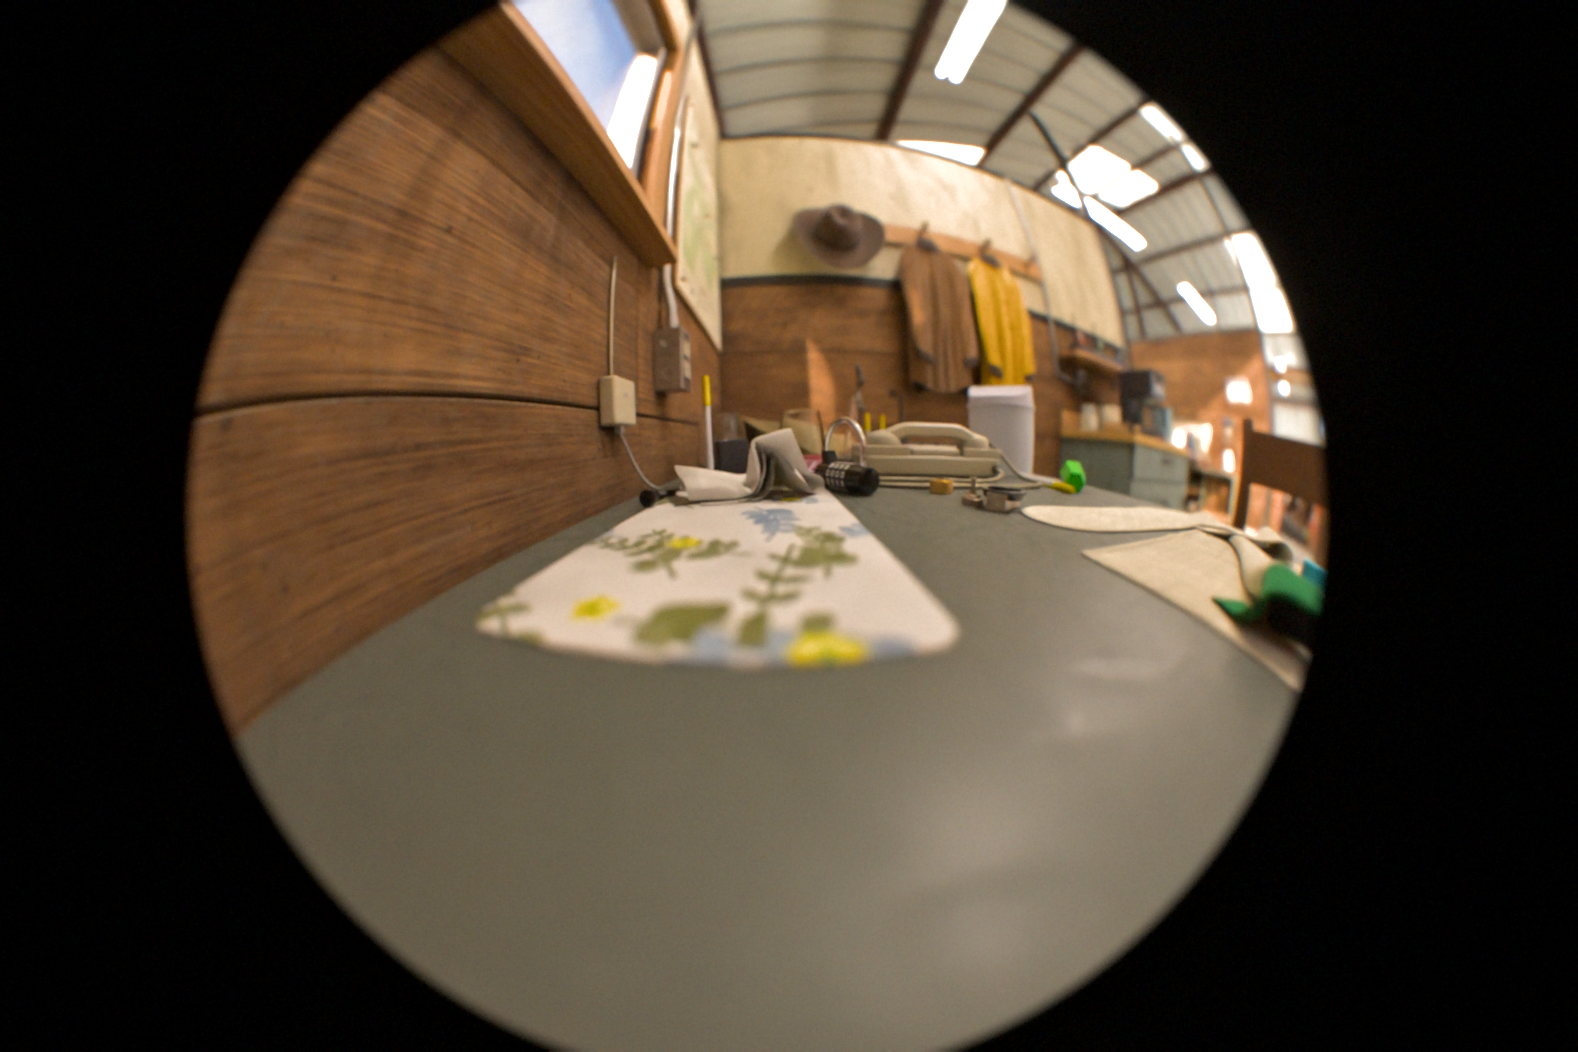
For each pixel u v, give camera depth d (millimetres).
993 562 123
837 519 209
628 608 103
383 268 54
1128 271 1815
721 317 1096
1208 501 785
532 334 199
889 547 155
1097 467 877
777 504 266
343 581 61
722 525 207
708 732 55
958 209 878
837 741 51
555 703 58
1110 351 939
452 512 140
